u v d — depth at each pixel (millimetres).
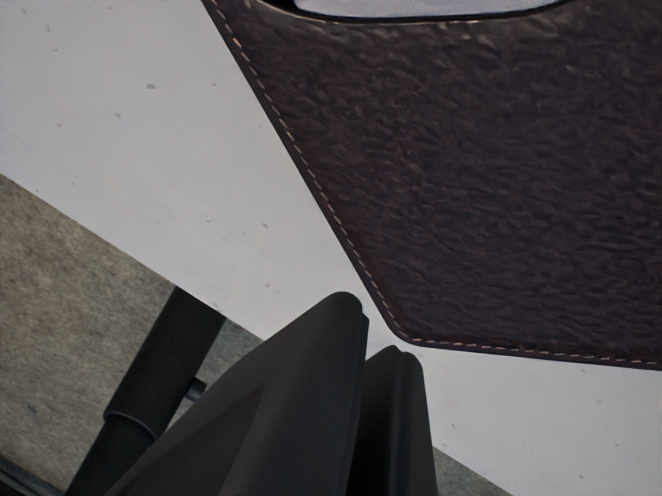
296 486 76
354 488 89
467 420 322
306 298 308
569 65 202
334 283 298
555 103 210
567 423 305
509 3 200
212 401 97
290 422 81
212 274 317
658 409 285
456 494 2095
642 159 211
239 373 98
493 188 232
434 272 260
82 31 264
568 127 213
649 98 200
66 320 2177
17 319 2255
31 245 2022
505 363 296
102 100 280
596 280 241
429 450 93
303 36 222
